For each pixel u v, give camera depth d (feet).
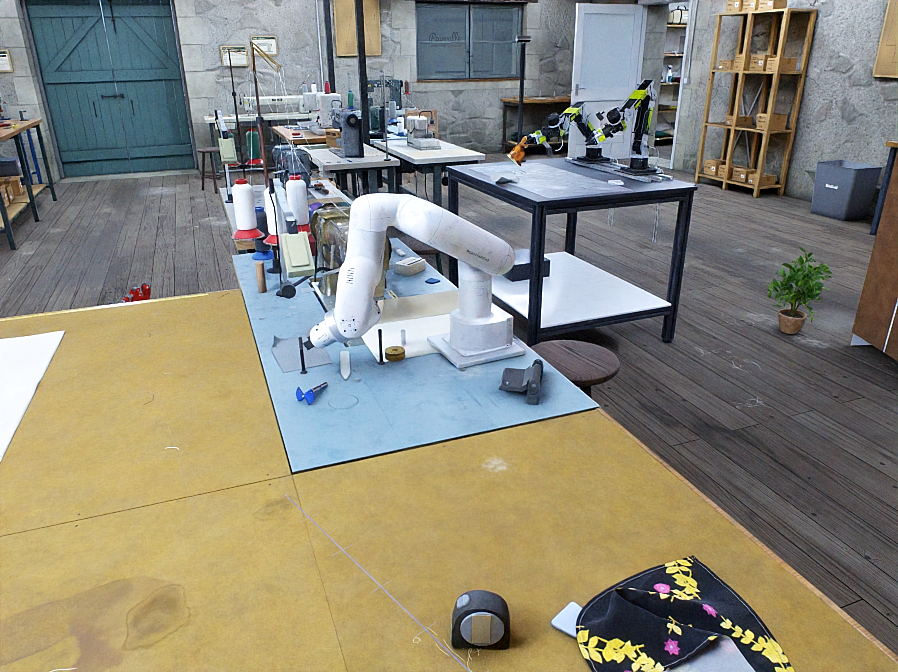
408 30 30.561
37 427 4.242
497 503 3.491
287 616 2.797
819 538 7.088
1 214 17.730
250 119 27.489
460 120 33.079
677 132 28.757
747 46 22.871
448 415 4.343
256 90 6.506
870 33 20.006
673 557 3.101
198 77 28.190
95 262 16.926
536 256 10.141
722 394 10.102
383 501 3.516
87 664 2.570
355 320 4.446
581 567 3.049
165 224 20.664
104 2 27.064
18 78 25.904
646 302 11.628
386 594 2.908
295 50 29.172
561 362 7.097
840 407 9.691
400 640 2.677
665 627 2.646
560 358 7.191
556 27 33.052
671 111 35.921
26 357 5.231
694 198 23.534
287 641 2.676
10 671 2.542
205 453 3.952
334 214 6.300
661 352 11.533
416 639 2.681
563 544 3.194
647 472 3.733
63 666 2.565
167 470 3.792
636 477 3.690
